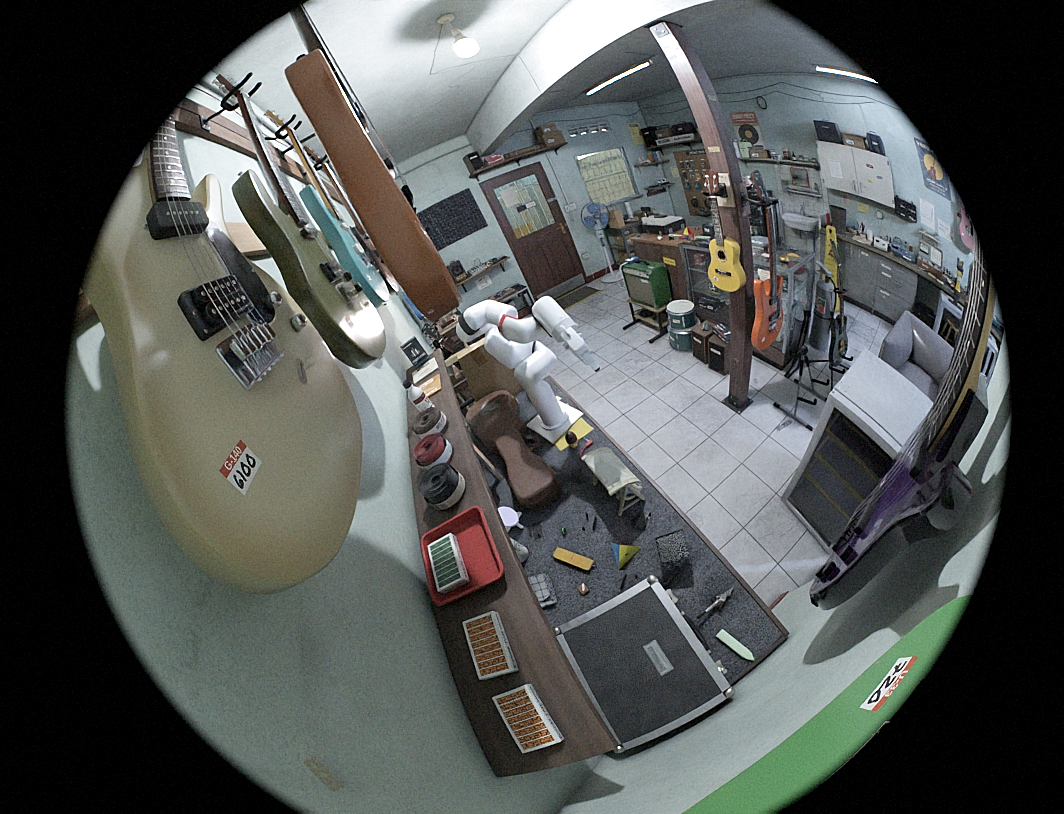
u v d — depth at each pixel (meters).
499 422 1.237
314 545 0.143
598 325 3.288
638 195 3.731
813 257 1.301
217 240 0.123
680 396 2.098
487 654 0.301
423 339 2.128
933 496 0.058
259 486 0.123
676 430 1.907
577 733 0.195
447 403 0.828
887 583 0.149
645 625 0.492
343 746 0.081
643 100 2.628
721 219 1.050
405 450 0.723
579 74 0.950
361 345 0.438
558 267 4.057
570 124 2.818
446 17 0.327
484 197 3.127
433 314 0.275
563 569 0.797
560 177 3.284
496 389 1.459
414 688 0.225
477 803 0.090
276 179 0.262
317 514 0.164
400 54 0.528
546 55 0.832
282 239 0.287
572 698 0.237
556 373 2.922
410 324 1.913
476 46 0.512
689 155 2.931
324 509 0.174
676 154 3.112
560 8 0.394
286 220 0.297
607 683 0.420
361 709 0.140
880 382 0.587
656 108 2.608
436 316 0.286
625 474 0.789
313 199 0.507
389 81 0.755
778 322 1.229
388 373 0.927
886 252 1.021
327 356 0.302
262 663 0.093
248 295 0.171
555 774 0.208
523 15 0.445
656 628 0.477
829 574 0.218
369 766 0.076
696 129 2.280
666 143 2.884
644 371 2.451
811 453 0.903
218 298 0.119
